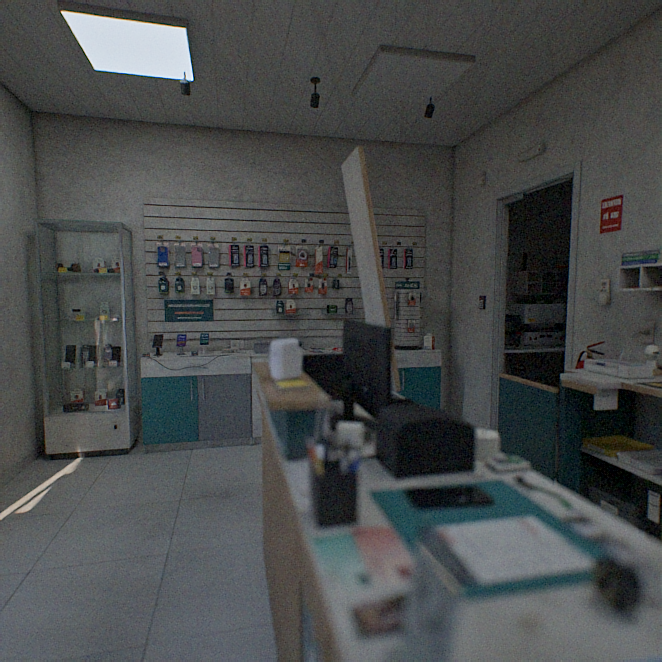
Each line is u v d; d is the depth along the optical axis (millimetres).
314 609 783
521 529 770
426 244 4514
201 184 4008
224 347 4073
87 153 3797
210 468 3385
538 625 555
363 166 1763
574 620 565
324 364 1686
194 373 3715
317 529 775
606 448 2306
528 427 2551
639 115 2518
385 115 3732
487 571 653
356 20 2467
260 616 1833
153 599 1942
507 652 513
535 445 2497
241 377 3801
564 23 2519
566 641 531
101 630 1771
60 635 1750
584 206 2895
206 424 3769
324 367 1687
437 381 4198
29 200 3593
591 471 2526
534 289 4660
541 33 2607
